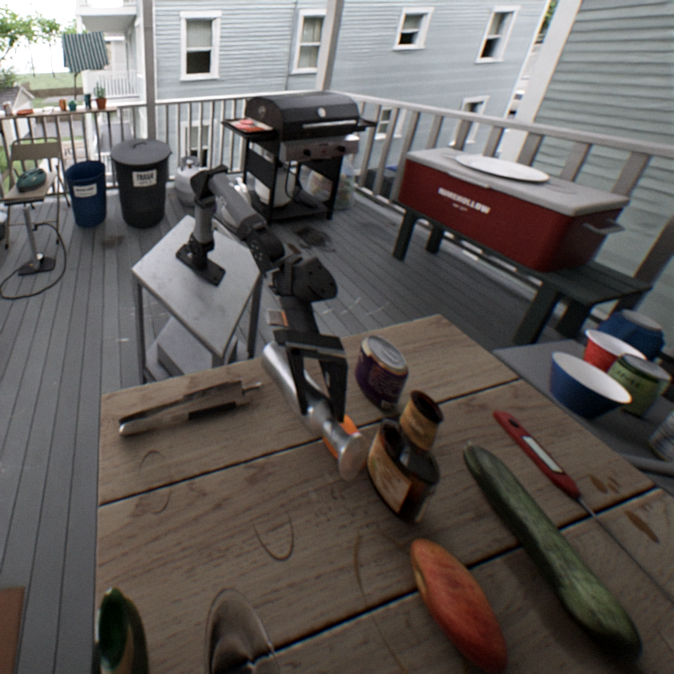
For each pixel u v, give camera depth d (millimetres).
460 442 415
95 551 682
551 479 374
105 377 1046
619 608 270
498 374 497
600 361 684
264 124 1776
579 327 1096
